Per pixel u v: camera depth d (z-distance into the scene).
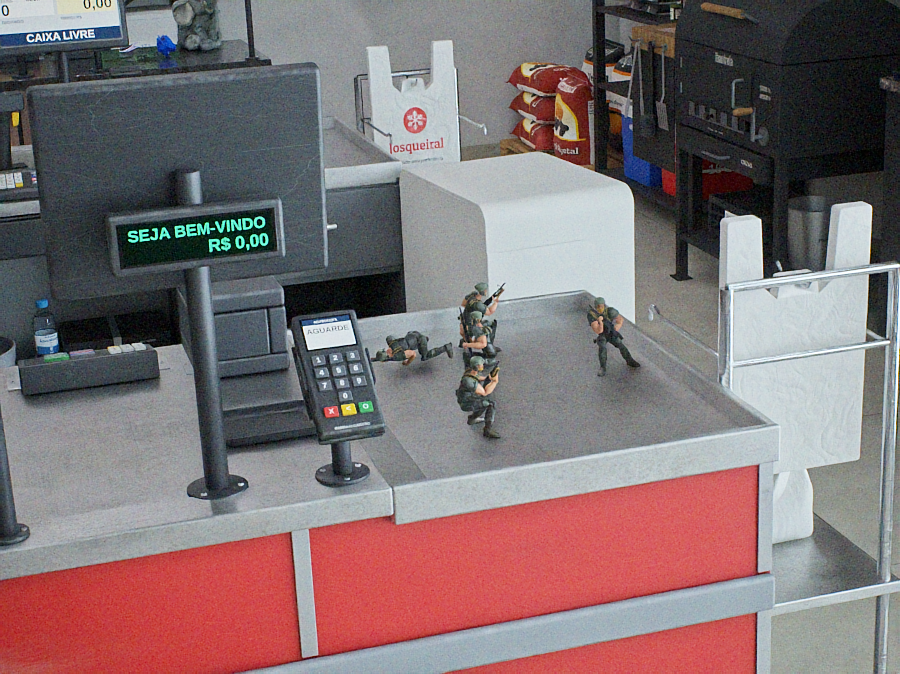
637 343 2.604
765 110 5.177
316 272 3.989
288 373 2.490
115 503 2.037
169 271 1.996
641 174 7.031
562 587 2.178
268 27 7.730
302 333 2.040
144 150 1.922
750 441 2.173
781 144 5.121
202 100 1.918
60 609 1.974
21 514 2.018
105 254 1.962
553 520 2.144
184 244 1.907
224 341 2.459
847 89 5.134
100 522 1.974
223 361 2.470
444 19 7.974
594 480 2.119
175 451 2.199
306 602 2.066
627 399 2.398
